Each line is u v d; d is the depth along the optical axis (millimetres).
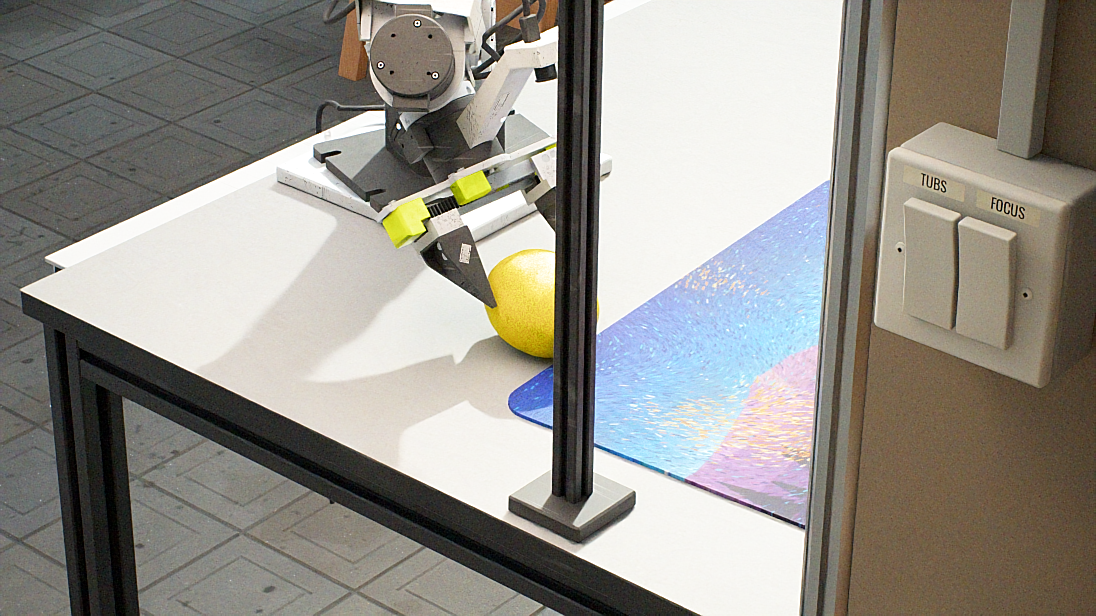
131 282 1912
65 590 3153
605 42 2328
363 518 3301
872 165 1146
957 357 1154
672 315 1870
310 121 4380
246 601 3137
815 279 1921
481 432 1729
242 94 4476
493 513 1642
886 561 1229
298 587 3166
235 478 3381
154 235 1980
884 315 1116
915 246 1082
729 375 1794
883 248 1103
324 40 4693
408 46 1743
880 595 1240
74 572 2016
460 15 1771
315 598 3143
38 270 3891
